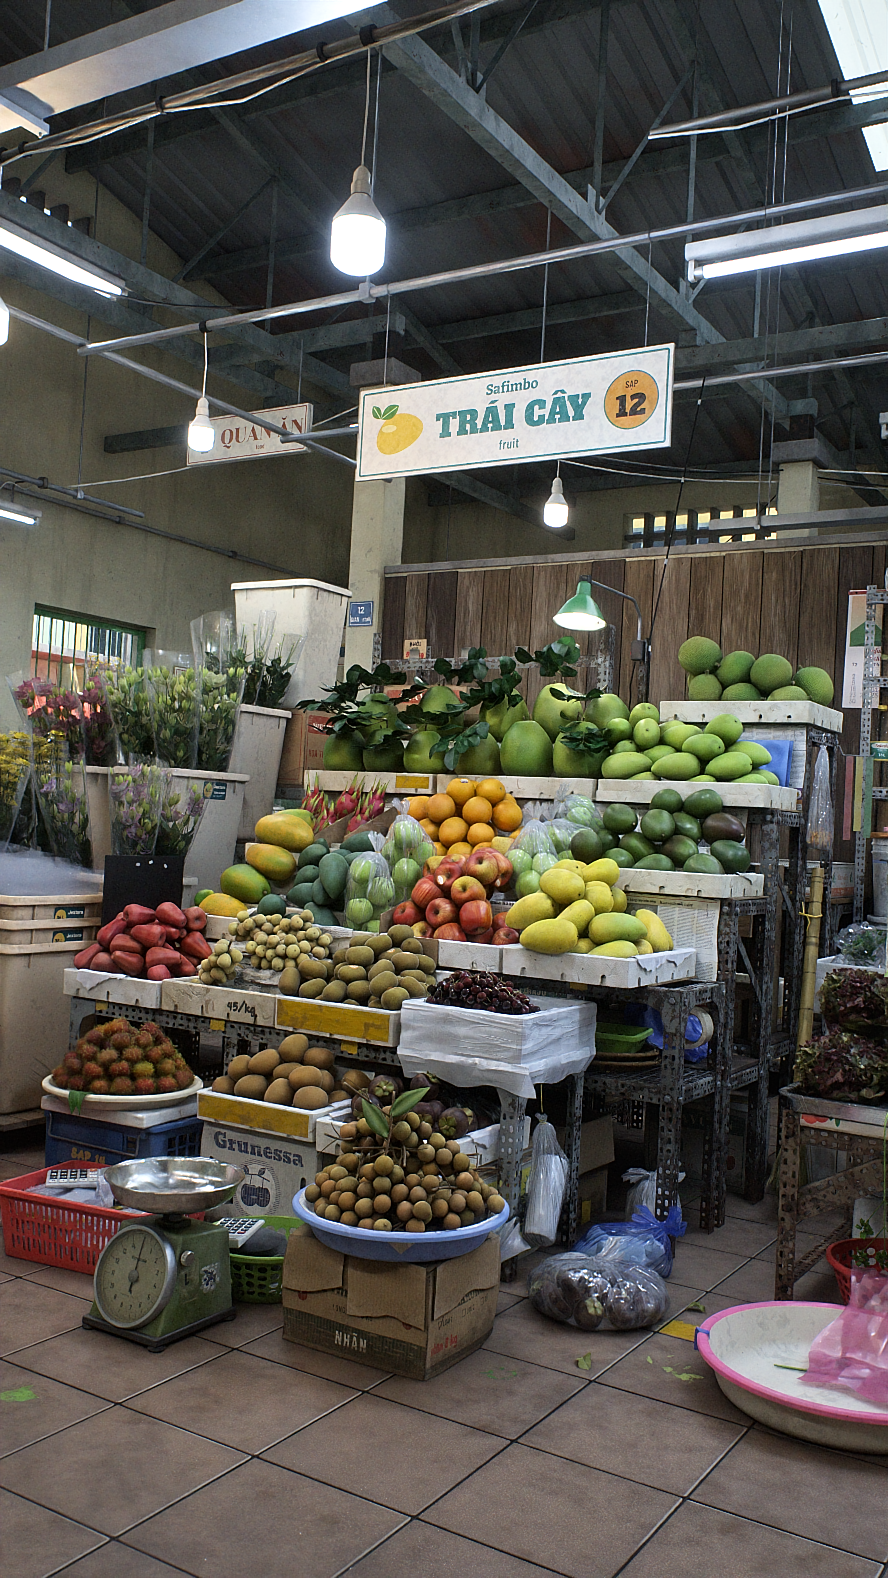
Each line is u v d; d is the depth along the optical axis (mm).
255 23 2496
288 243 9065
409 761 4376
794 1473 2114
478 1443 2159
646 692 4637
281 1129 3024
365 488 6940
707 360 6713
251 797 4944
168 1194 2485
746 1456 2163
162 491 9458
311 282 9541
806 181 7726
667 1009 3168
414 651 4801
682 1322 2744
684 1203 3642
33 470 8469
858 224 2977
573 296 9143
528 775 4162
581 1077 3215
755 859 5768
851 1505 2021
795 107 7171
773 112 7268
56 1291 2734
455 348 10029
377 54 7369
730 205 7995
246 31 2523
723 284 8590
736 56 6912
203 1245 2575
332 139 8065
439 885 3523
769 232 3084
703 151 7492
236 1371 2388
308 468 10882
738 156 7314
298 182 8548
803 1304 2652
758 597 5828
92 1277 2826
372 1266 2443
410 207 8546
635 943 3271
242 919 3614
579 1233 3318
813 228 3029
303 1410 2246
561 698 4125
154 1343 2451
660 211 8157
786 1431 2233
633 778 3944
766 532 6313
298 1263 2529
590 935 3246
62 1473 1991
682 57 6982
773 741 3985
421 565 6773
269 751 5007
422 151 8063
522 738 4162
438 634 6696
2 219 5452
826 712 4096
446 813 3970
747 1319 2605
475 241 8759
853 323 6333
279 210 8816
